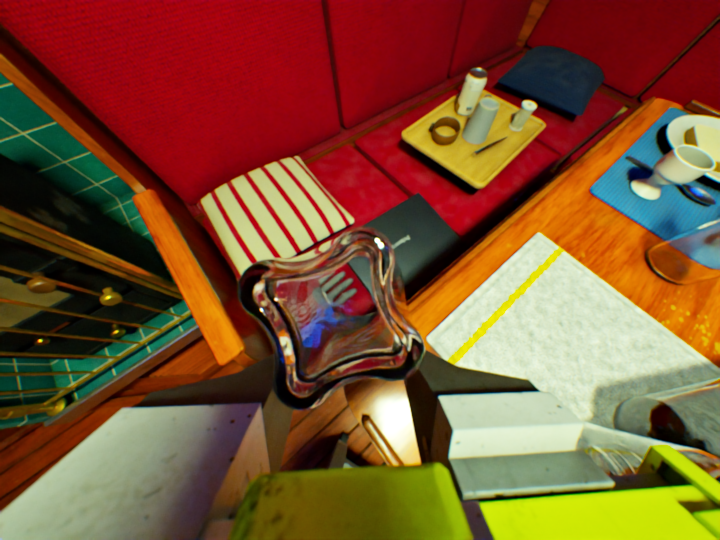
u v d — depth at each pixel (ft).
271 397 0.233
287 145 2.351
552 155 2.691
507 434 0.193
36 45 1.165
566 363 0.788
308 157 2.510
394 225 2.083
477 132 2.258
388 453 0.639
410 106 2.958
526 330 0.832
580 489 0.180
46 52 1.194
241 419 0.191
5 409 1.219
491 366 0.777
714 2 2.464
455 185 2.393
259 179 1.934
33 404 1.325
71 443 2.574
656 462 0.206
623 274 0.955
